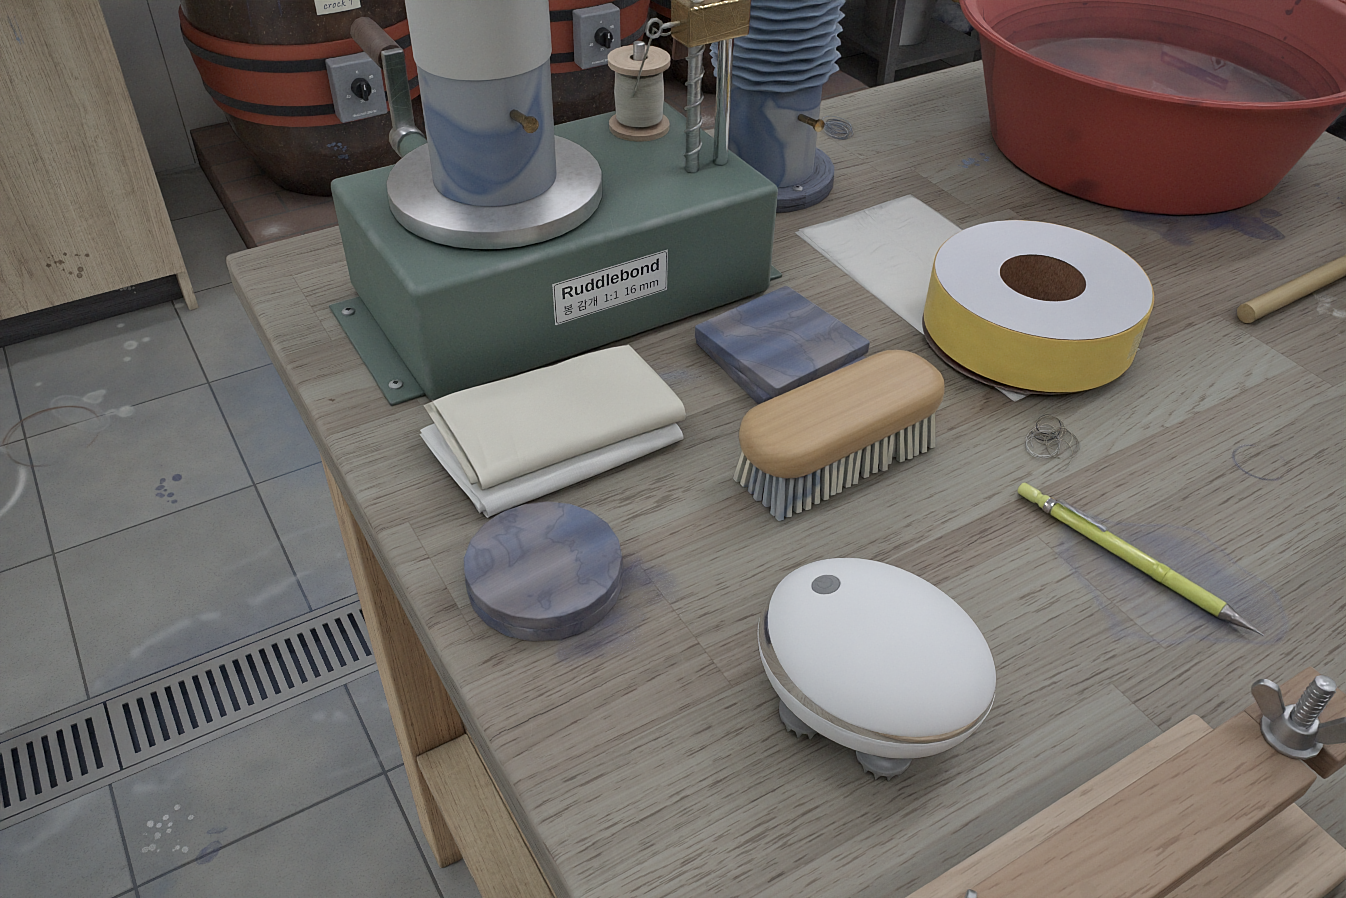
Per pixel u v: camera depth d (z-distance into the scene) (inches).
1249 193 33.37
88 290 77.24
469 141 24.58
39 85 68.07
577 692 20.34
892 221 32.98
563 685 20.45
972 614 21.90
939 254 28.28
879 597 18.43
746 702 20.25
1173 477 24.98
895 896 17.55
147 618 61.13
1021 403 26.85
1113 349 26.12
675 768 19.20
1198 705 20.38
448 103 24.09
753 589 22.27
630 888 17.57
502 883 40.43
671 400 24.84
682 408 24.80
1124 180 32.87
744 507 24.00
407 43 81.58
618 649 21.09
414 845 51.52
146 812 52.44
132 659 59.04
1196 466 25.28
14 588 62.53
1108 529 23.72
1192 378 27.72
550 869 18.28
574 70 89.85
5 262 73.20
